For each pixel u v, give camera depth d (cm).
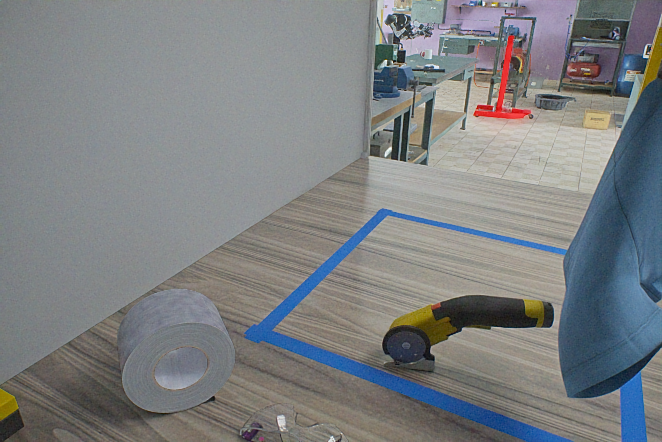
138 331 62.6
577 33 818.5
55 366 75.3
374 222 125.3
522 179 419.8
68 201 75.0
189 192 98.8
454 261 107.7
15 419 63.4
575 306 54.2
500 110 634.5
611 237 51.1
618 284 51.2
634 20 786.4
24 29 64.0
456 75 509.7
